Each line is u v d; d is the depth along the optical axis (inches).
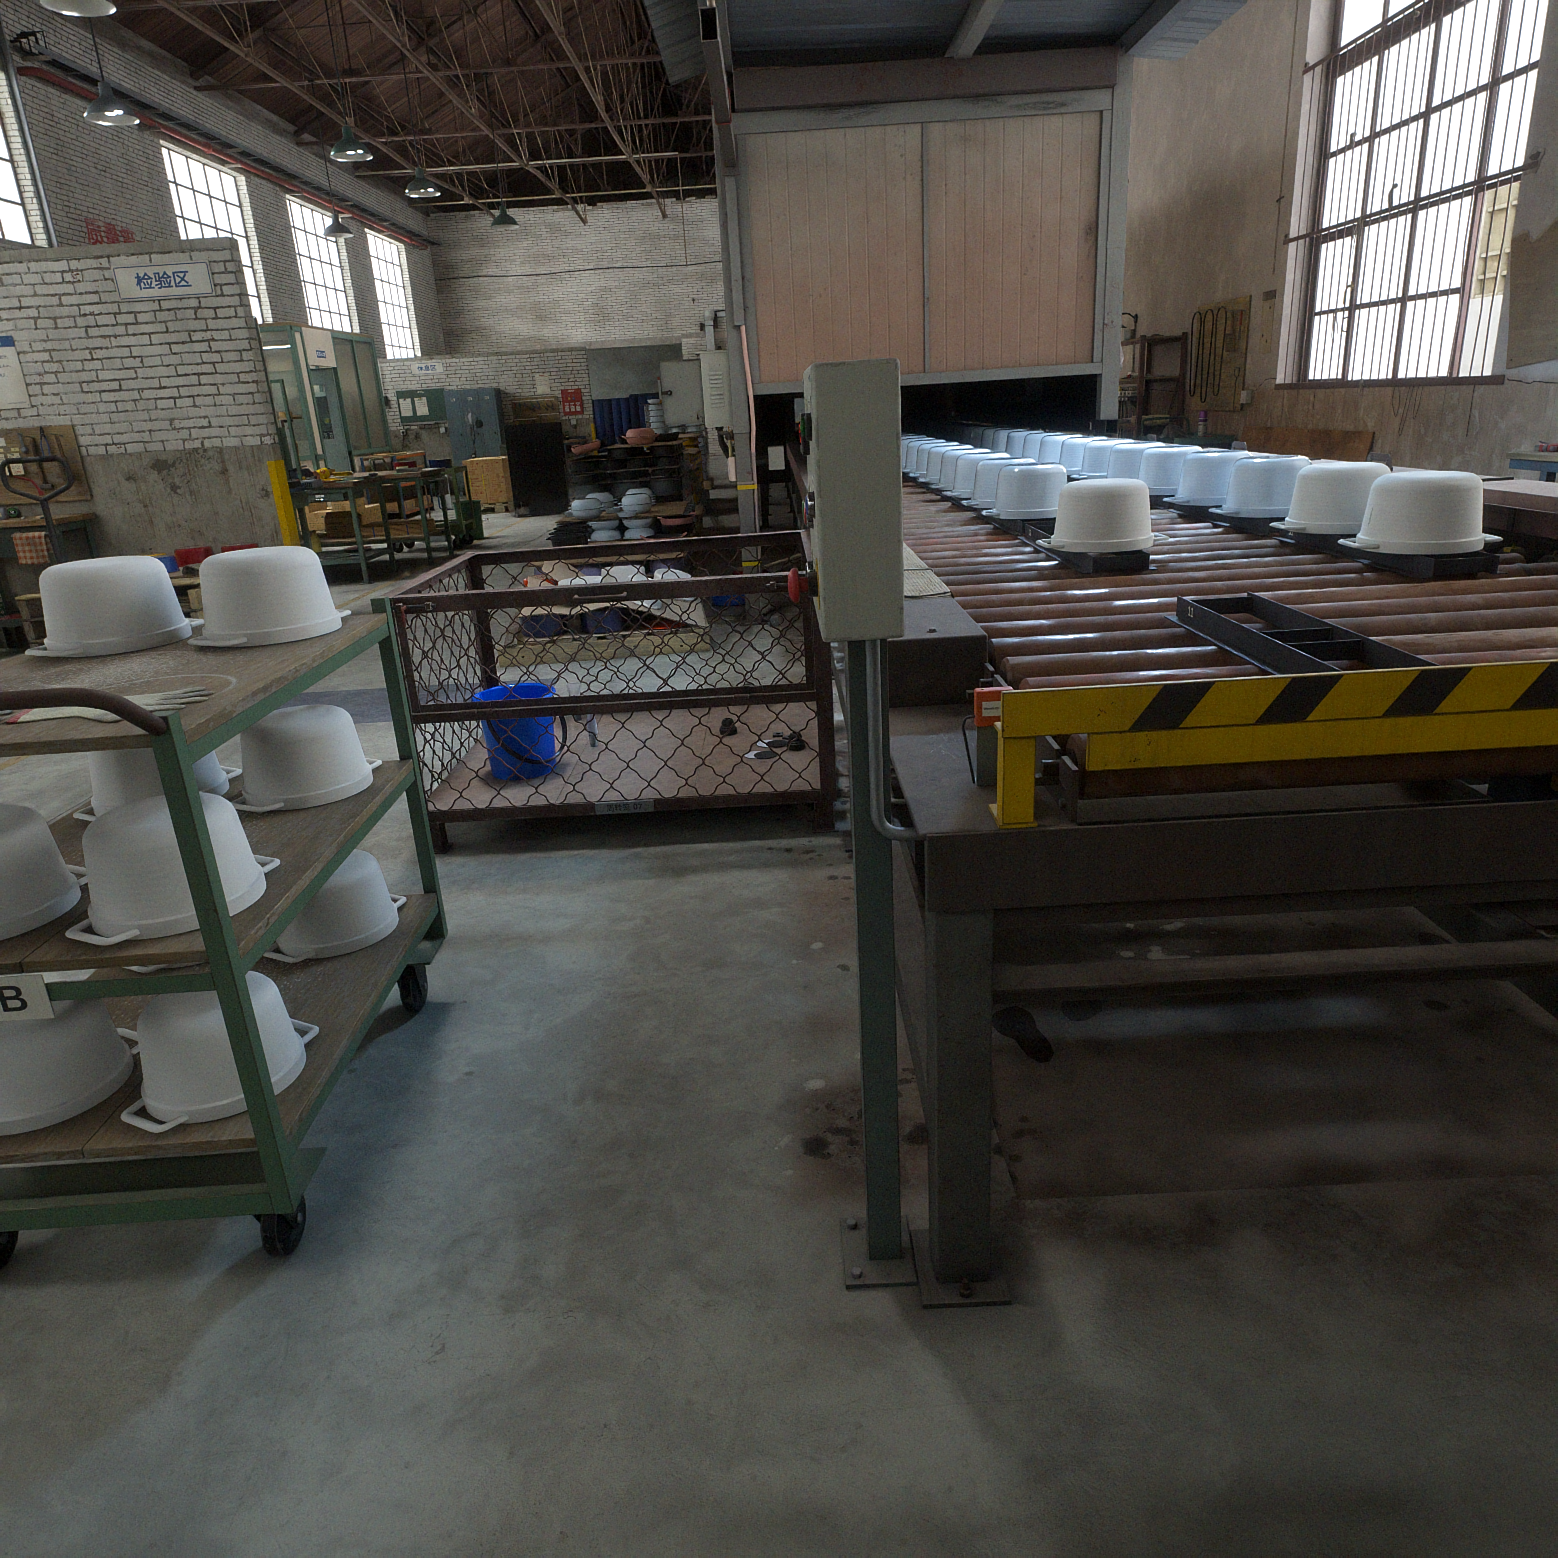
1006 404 341.07
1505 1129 76.80
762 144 224.43
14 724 59.18
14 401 266.24
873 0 194.58
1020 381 320.40
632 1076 85.13
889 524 46.52
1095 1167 75.57
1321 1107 80.27
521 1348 60.86
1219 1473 51.54
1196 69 337.32
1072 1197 72.91
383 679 224.19
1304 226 283.11
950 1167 60.17
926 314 235.01
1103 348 236.96
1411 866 52.99
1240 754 50.79
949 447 186.45
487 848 132.27
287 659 71.74
